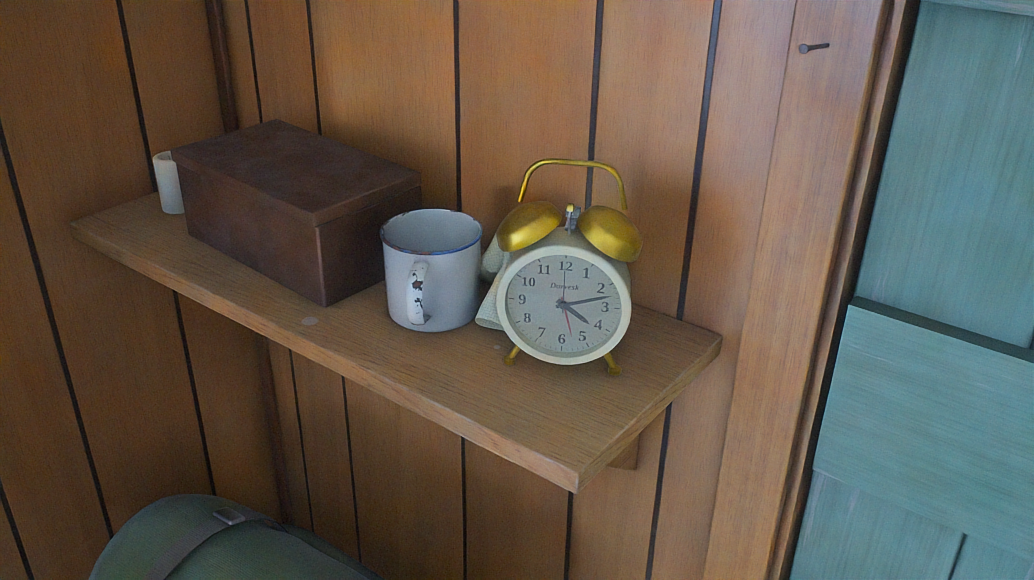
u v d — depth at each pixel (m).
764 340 0.744
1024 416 0.654
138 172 1.034
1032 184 0.609
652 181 0.770
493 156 0.869
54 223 0.972
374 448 1.195
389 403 1.134
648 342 0.772
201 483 1.261
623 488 0.937
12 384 0.989
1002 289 0.647
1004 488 0.685
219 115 1.098
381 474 1.209
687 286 0.790
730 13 0.672
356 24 0.913
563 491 0.996
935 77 0.620
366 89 0.940
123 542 0.951
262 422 1.321
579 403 0.695
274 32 0.994
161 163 0.954
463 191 0.912
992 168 0.620
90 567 1.151
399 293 0.769
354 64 0.937
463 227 0.810
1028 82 0.587
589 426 0.671
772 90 0.675
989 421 0.671
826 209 0.668
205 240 0.918
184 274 0.865
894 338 0.692
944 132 0.630
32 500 1.054
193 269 0.874
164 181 0.964
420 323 0.739
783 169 0.676
